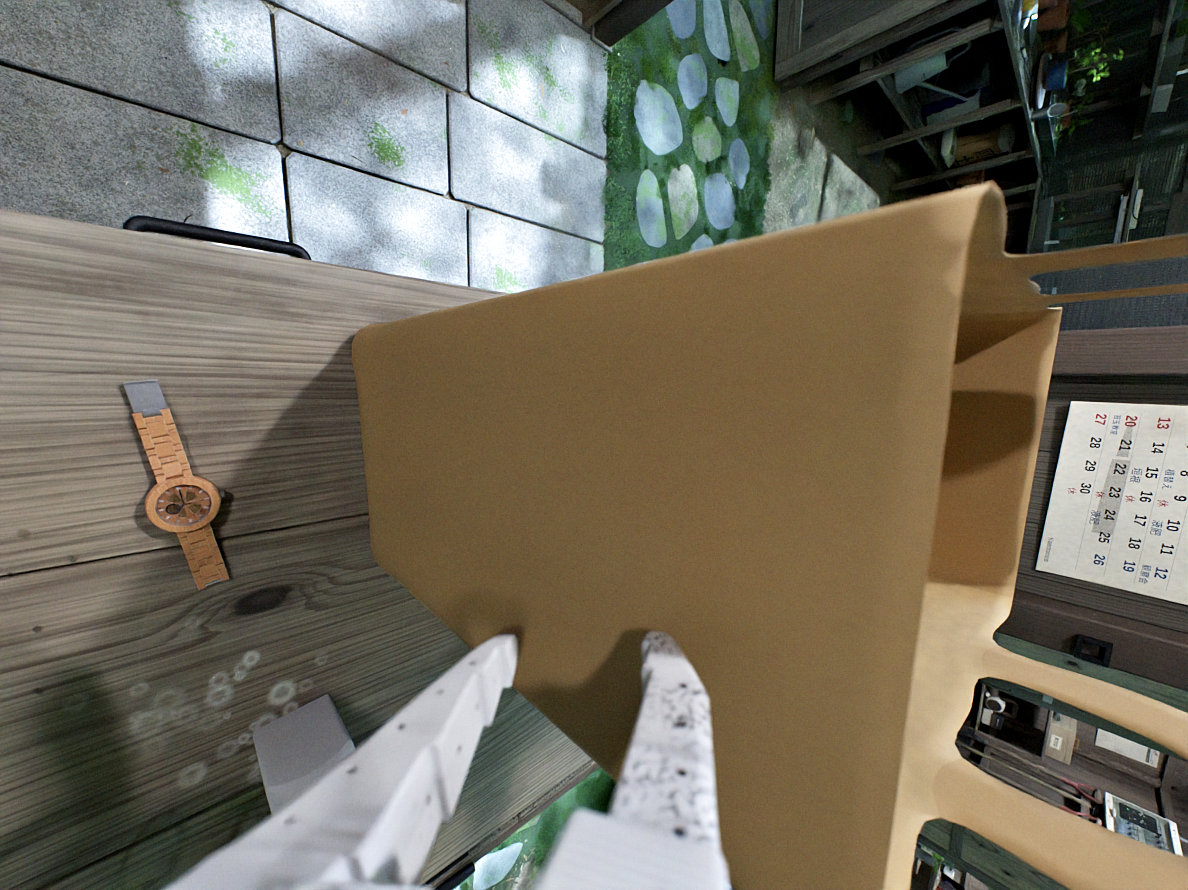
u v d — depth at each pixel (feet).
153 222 1.005
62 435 0.729
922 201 0.254
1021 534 0.875
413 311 1.075
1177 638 2.235
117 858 0.839
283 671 0.985
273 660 0.969
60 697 0.764
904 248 0.243
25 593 0.723
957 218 0.230
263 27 2.902
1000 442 0.881
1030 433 0.848
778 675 0.336
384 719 1.154
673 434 0.381
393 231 3.577
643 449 0.408
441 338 0.657
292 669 0.996
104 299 0.741
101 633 0.787
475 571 0.691
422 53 3.555
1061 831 0.450
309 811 0.219
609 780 6.309
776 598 0.329
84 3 2.407
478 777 1.379
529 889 5.574
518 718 1.457
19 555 0.714
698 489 0.370
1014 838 0.444
